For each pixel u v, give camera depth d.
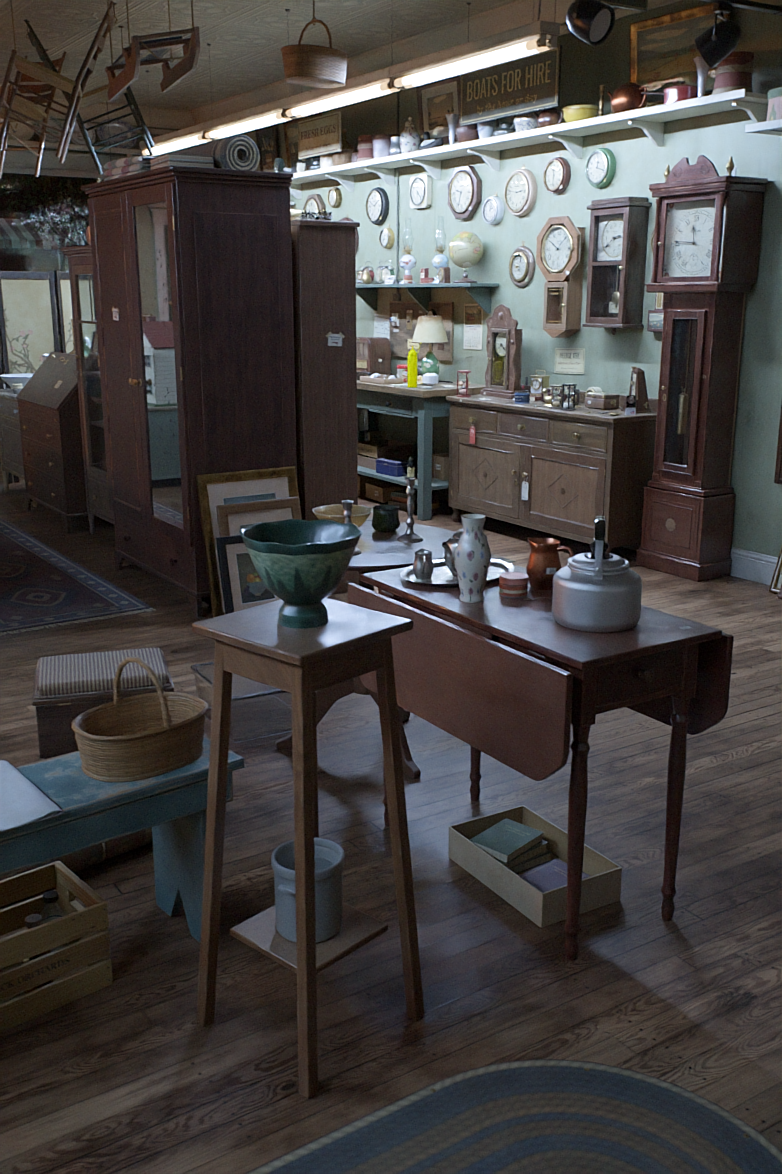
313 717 2.339
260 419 5.166
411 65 5.721
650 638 2.447
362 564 3.246
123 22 7.137
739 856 3.008
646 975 2.487
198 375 4.961
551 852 2.964
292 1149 1.990
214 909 2.250
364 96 6.243
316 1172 1.933
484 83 6.603
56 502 7.134
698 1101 2.101
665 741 3.770
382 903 2.774
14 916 2.529
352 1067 2.195
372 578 2.961
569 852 2.475
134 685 3.247
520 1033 2.294
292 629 2.065
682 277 5.635
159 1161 1.965
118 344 5.544
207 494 5.070
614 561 2.495
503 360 7.184
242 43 7.709
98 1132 2.033
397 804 2.203
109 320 5.604
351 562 3.270
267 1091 2.131
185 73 5.763
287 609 2.079
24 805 2.279
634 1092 2.123
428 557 2.928
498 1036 2.284
